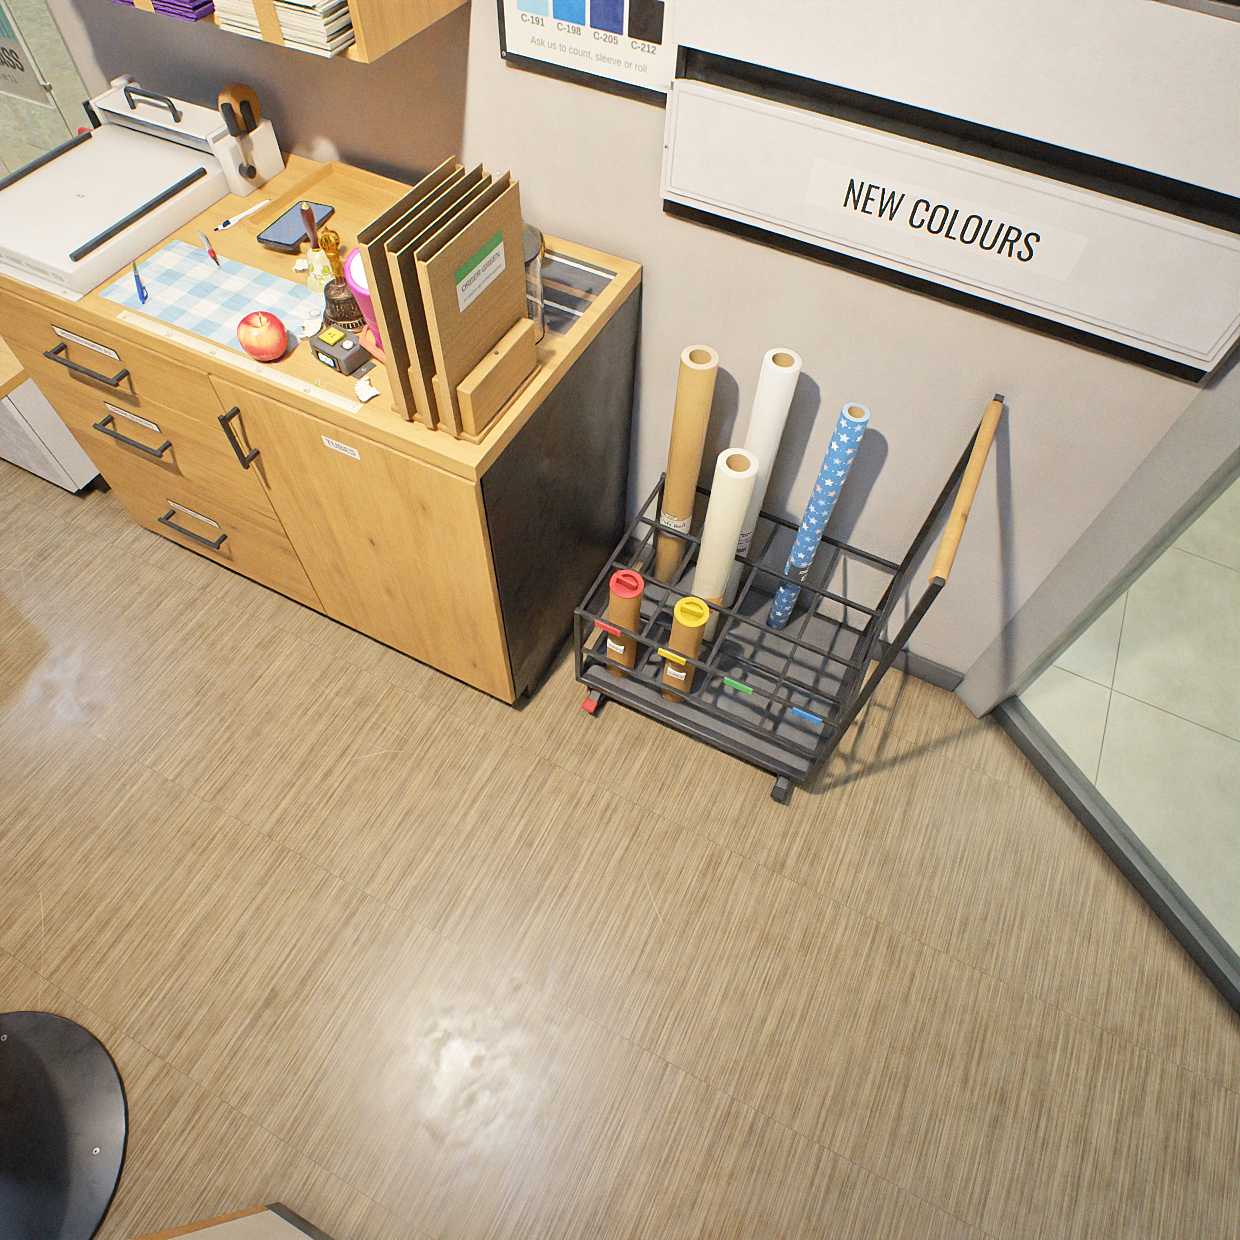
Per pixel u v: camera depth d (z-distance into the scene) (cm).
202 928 167.1
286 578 192.4
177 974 162.1
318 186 158.7
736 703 186.3
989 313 125.2
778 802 187.0
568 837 180.8
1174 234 100.8
